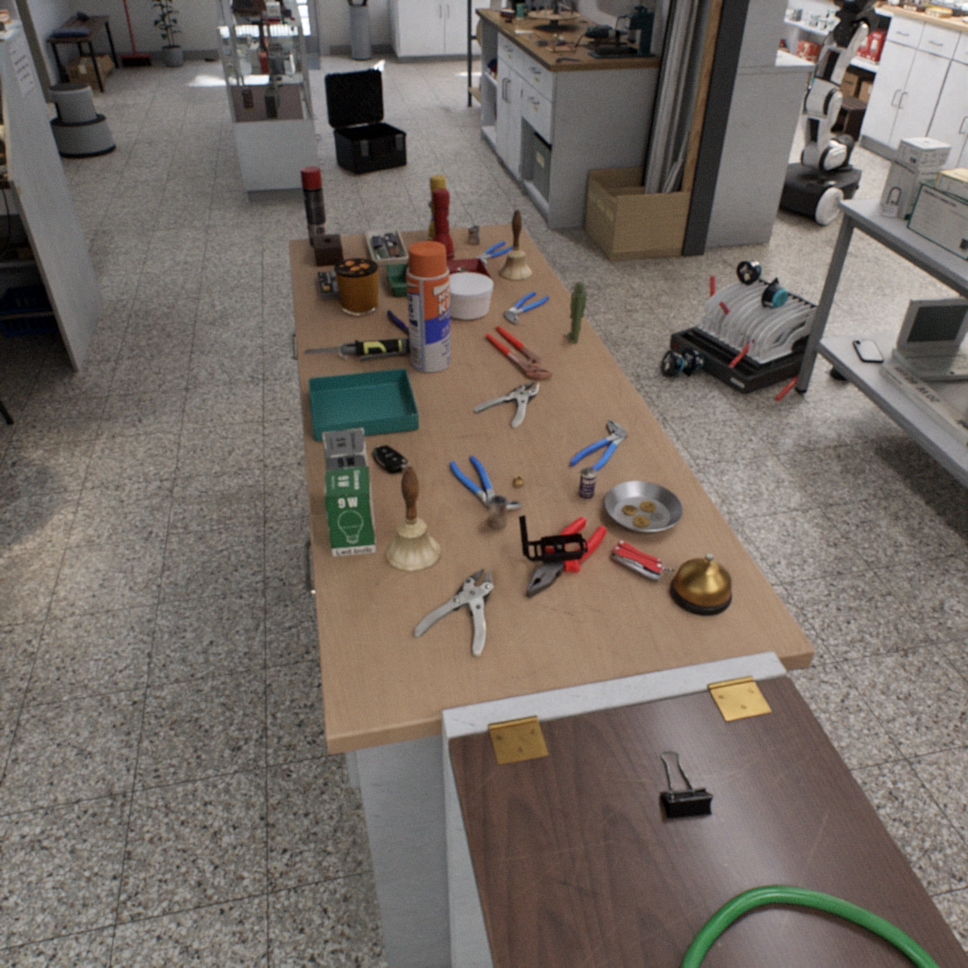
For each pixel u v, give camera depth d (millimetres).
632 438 1471
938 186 2482
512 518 1292
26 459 2870
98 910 1659
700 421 3100
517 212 1938
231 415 3104
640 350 3535
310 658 2178
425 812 1152
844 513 2676
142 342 3553
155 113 6583
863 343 3081
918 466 2885
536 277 2020
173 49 7829
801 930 783
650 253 4316
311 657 2181
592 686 1009
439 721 997
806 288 4053
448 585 1173
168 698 2072
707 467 2869
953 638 2254
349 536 1198
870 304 3916
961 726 2027
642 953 766
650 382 3324
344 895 1687
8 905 1665
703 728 963
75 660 2166
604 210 4295
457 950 1309
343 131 5520
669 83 4014
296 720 2023
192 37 8119
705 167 4070
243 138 4732
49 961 1582
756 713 978
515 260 1992
